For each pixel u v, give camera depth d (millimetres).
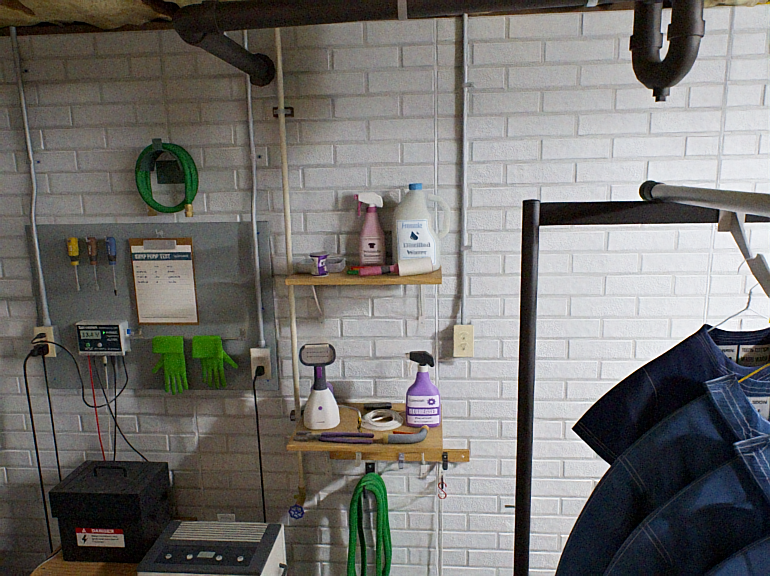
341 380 2224
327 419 1995
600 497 893
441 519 2275
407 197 1952
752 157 1955
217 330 2197
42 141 2132
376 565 2239
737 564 728
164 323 2193
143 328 2219
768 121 1925
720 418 862
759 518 785
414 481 2282
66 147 2126
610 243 2043
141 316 2193
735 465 796
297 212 2112
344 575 2391
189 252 2129
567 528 2271
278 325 2203
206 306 2181
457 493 2283
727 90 1916
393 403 2214
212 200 2123
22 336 2295
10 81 2097
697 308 2064
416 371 2192
